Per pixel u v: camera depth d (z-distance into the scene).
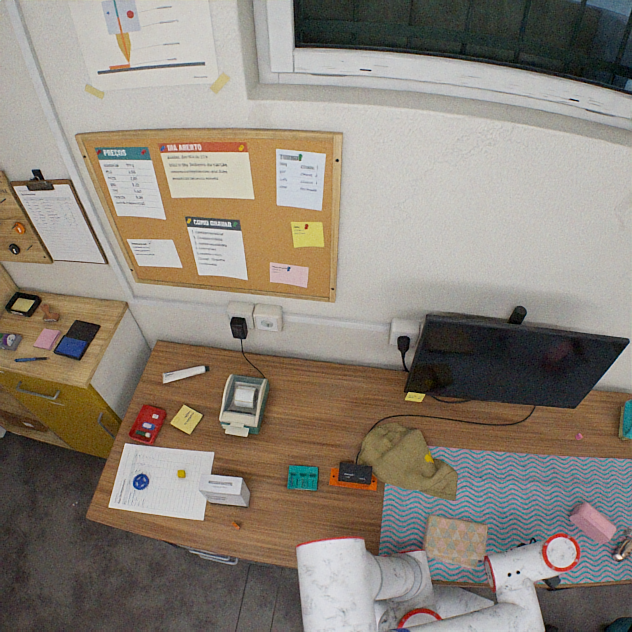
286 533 1.072
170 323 1.452
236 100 0.780
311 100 0.767
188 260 1.160
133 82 0.764
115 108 0.820
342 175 0.885
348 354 1.419
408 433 1.211
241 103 0.784
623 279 0.944
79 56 0.725
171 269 1.202
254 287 1.207
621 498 1.055
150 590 1.561
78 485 1.858
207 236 1.074
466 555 0.994
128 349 1.439
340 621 0.533
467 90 0.770
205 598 1.548
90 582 1.566
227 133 0.823
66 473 1.895
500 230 0.918
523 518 1.056
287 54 0.759
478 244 0.963
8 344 1.242
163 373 1.404
